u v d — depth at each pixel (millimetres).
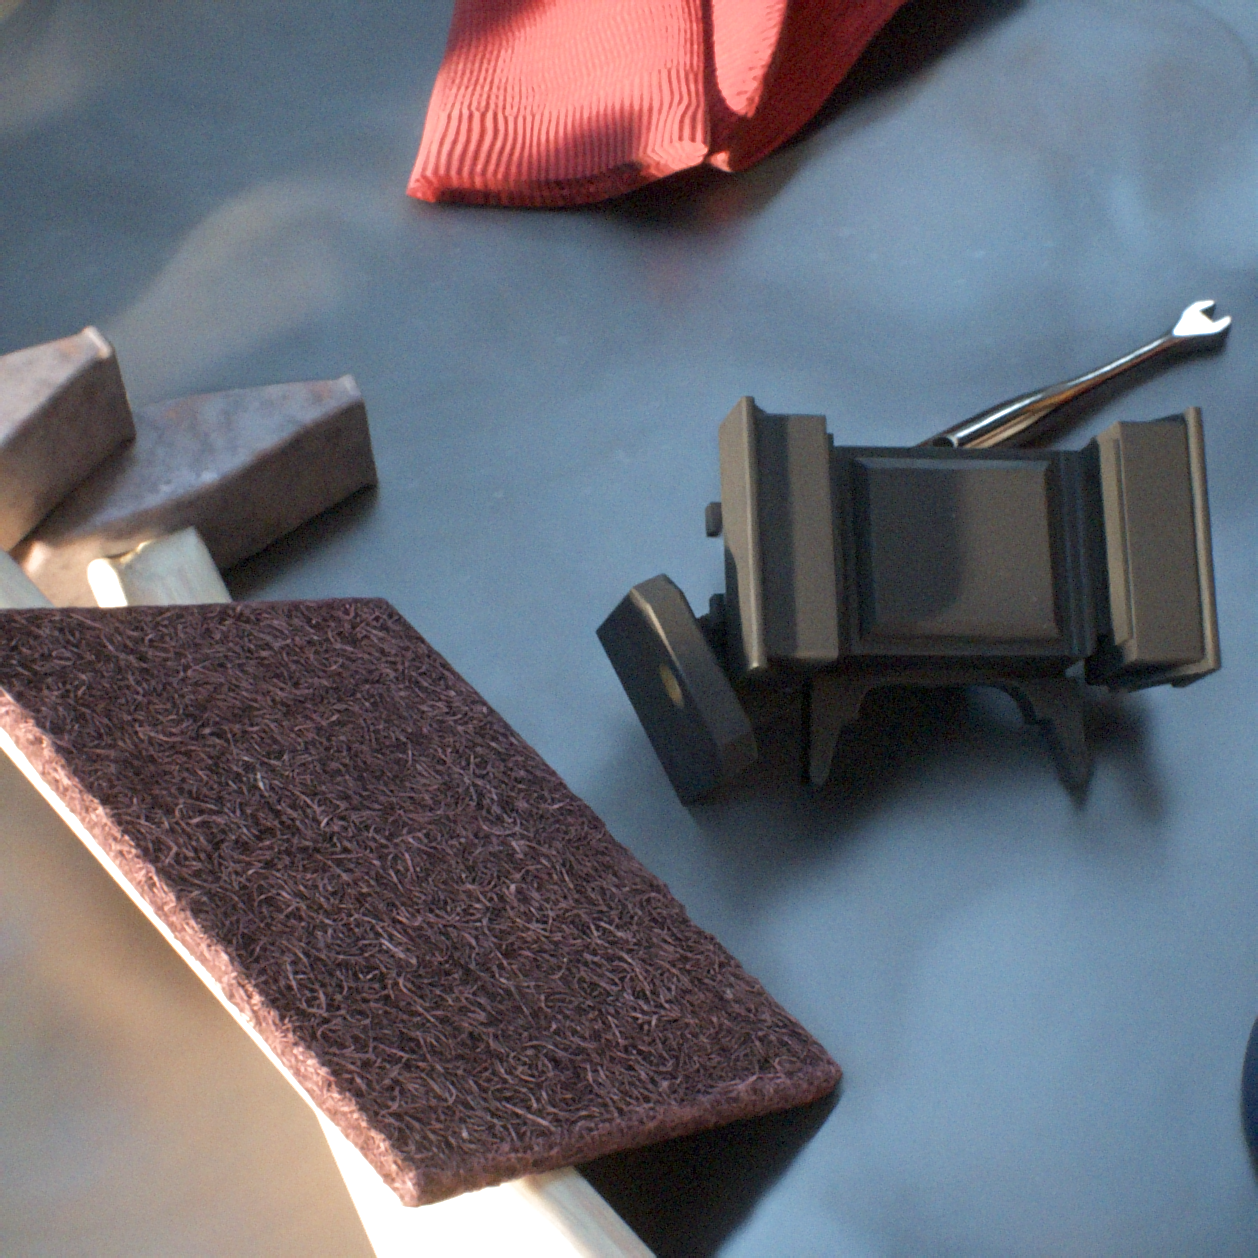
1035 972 567
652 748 601
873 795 593
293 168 708
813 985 567
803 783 579
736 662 563
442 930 523
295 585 630
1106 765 595
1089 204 692
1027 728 602
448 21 738
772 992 566
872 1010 563
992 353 664
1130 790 592
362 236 693
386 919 518
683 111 675
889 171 701
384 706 580
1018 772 595
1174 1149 543
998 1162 543
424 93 722
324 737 559
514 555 633
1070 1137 545
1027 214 691
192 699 547
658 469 647
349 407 623
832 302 675
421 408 660
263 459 615
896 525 572
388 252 690
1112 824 587
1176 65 720
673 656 553
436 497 644
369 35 736
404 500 643
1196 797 590
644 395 660
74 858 589
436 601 626
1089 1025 559
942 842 585
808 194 697
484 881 544
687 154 674
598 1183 543
